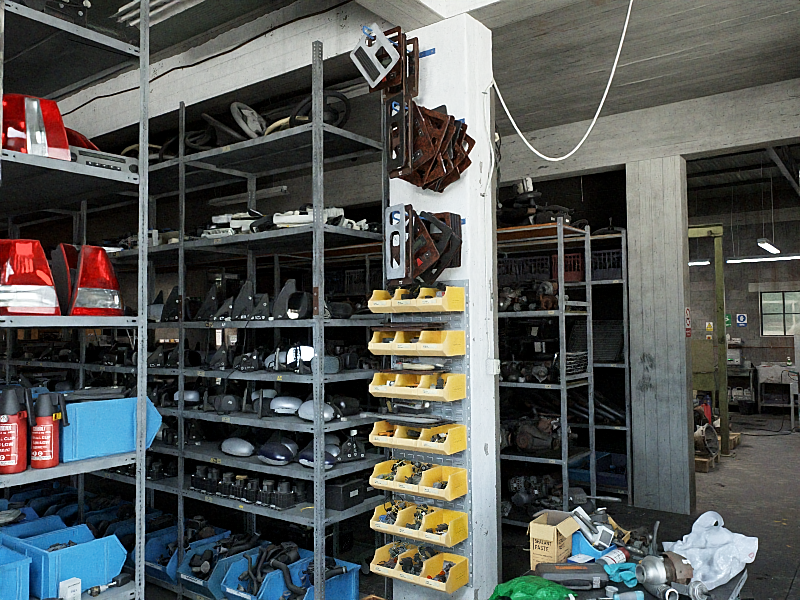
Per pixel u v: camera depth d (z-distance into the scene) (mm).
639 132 6352
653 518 5892
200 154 4128
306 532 4507
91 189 3059
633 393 6313
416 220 3083
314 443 3470
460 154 3172
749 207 13207
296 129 3624
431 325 3367
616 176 7157
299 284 9748
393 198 3535
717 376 10984
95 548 2731
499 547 3374
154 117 4896
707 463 7672
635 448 6286
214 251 4444
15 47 2807
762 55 5102
